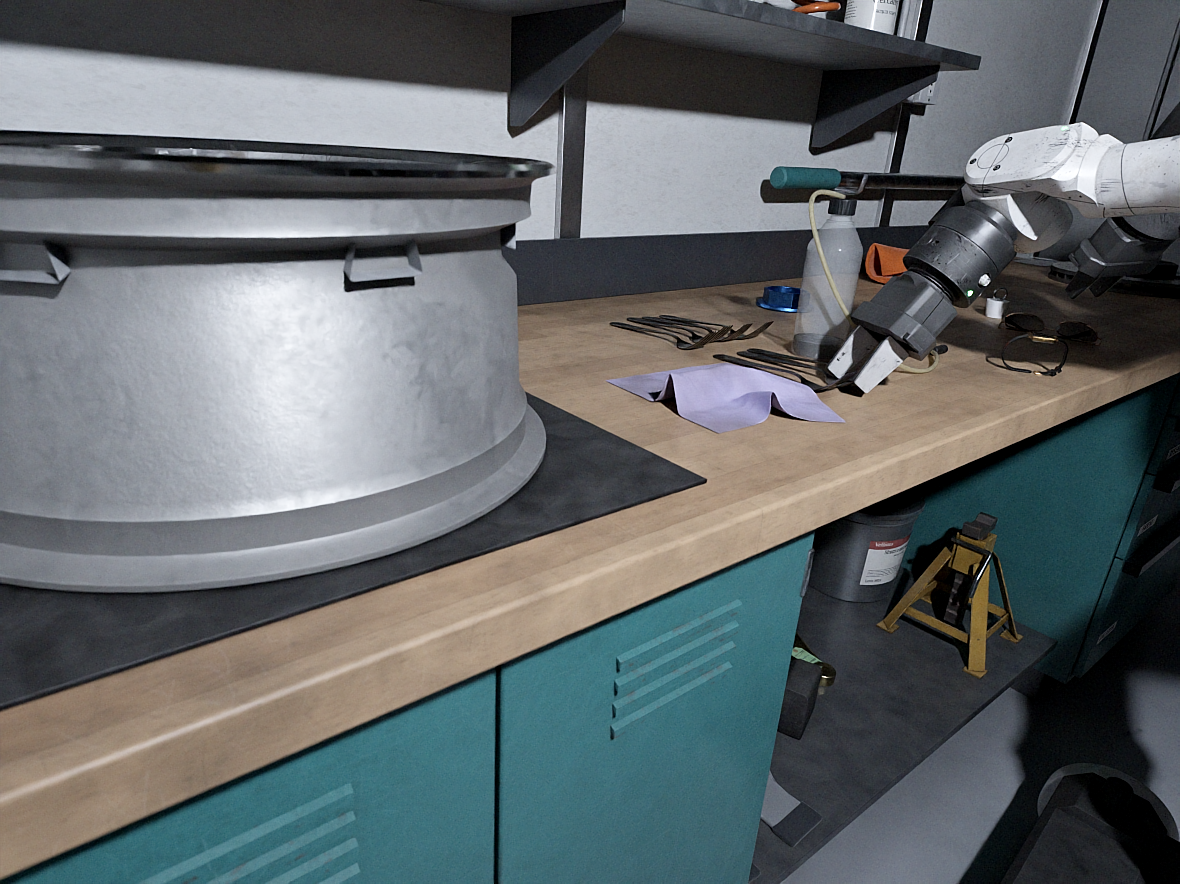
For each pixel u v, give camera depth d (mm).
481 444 524
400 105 994
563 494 549
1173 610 2141
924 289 782
